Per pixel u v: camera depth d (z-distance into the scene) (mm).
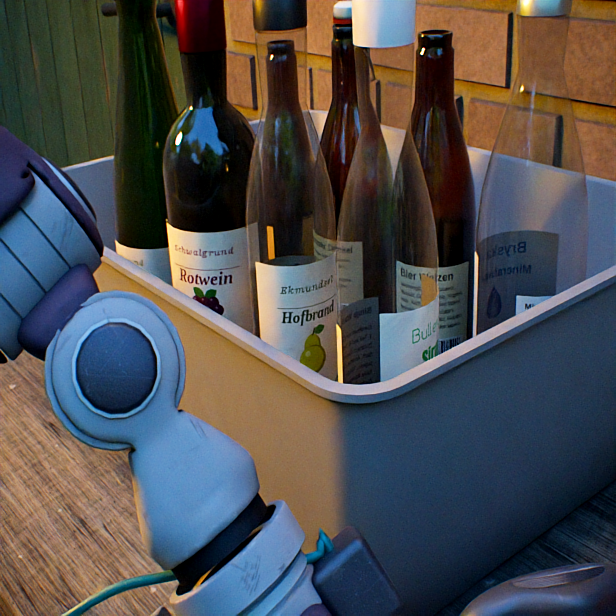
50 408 754
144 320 263
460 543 510
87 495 643
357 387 418
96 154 1668
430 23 918
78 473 668
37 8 1715
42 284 261
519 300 587
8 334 260
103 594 286
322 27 1055
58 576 568
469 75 894
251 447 512
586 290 501
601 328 538
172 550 263
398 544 468
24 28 1793
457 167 644
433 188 642
